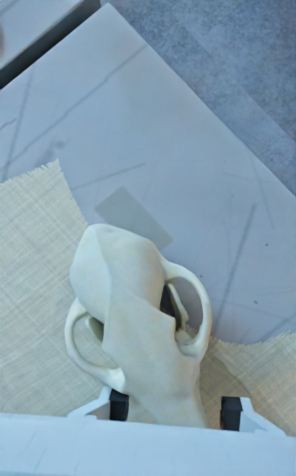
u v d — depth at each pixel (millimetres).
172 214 269
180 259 268
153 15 1027
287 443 187
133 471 165
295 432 261
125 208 270
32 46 279
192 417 218
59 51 275
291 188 1002
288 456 179
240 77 1015
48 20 276
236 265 266
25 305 269
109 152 272
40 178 272
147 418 264
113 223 270
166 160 270
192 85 1018
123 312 211
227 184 268
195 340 235
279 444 186
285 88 1010
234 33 1019
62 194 271
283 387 262
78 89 274
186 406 218
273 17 1016
